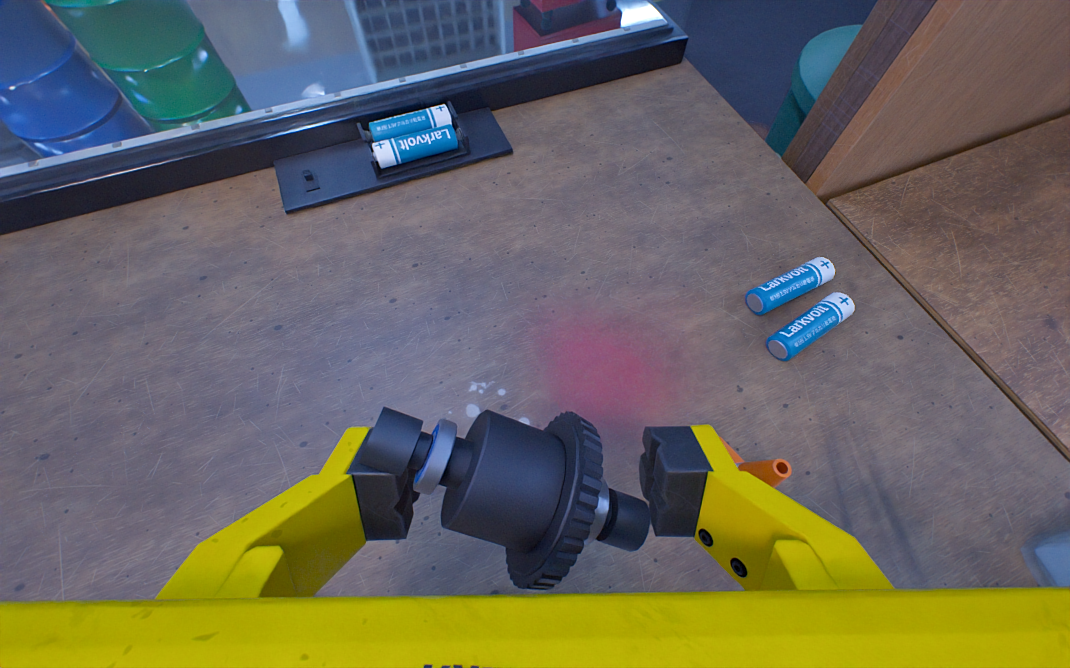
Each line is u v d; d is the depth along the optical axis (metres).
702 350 0.228
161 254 0.246
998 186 0.317
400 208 0.266
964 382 0.224
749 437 0.207
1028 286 0.277
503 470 0.081
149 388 0.210
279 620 0.051
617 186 0.280
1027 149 0.337
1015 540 0.190
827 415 0.214
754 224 0.268
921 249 0.289
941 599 0.055
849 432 0.210
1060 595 0.055
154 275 0.240
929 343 0.233
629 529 0.093
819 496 0.196
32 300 0.230
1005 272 0.282
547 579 0.080
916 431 0.211
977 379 0.225
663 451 0.092
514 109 0.311
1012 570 0.185
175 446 0.198
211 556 0.067
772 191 0.281
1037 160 0.331
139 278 0.238
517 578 0.088
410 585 0.176
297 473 0.194
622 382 0.218
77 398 0.207
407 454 0.082
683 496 0.090
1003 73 0.280
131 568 0.176
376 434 0.081
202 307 0.231
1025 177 0.322
